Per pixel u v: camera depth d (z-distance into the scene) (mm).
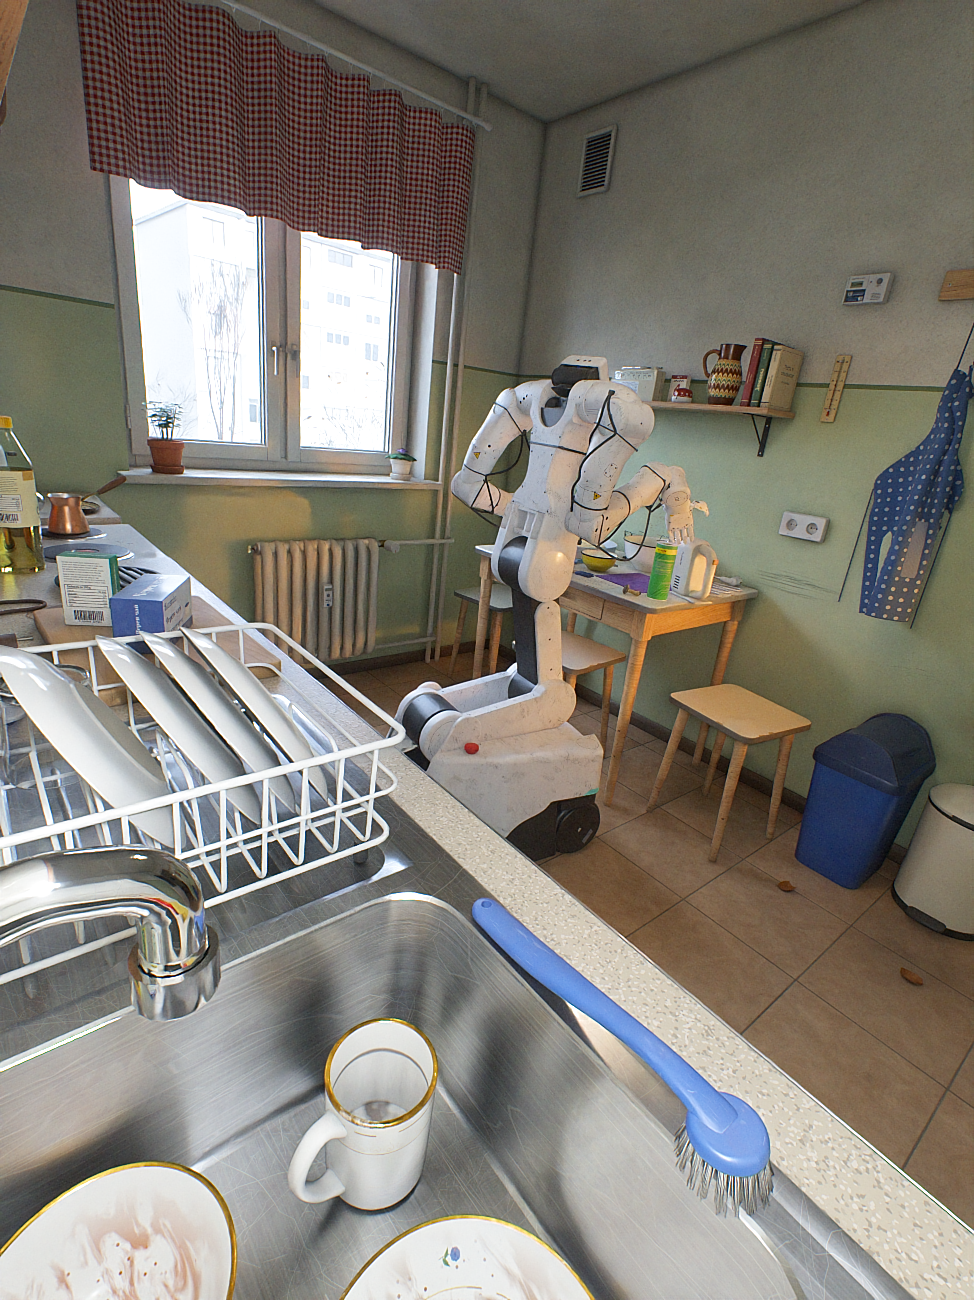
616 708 2931
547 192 2833
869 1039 1440
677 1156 348
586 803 1855
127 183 2076
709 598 2108
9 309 1894
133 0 1788
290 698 838
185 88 1927
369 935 512
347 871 545
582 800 1844
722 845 2080
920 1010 1532
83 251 1956
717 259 2278
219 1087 458
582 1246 420
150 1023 410
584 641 2500
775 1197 336
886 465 1959
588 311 2751
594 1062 400
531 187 2842
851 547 2069
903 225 1839
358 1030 476
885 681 2047
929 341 1830
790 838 2158
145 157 1924
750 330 2223
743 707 2035
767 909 1812
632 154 2480
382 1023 483
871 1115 1273
